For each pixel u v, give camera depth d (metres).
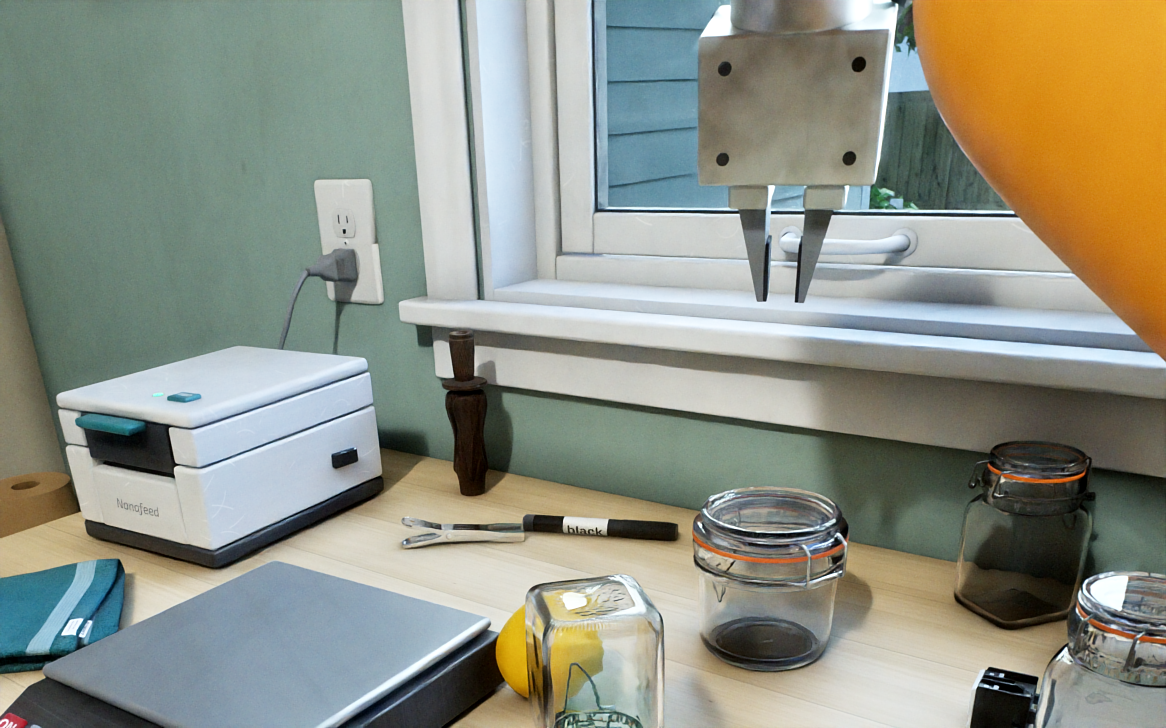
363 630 0.644
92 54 1.243
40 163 1.397
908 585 0.779
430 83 0.941
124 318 1.411
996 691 0.580
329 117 1.048
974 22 0.223
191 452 0.827
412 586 0.826
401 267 1.063
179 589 0.845
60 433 1.644
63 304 1.494
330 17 1.000
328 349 1.179
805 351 0.787
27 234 1.484
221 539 0.865
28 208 1.457
